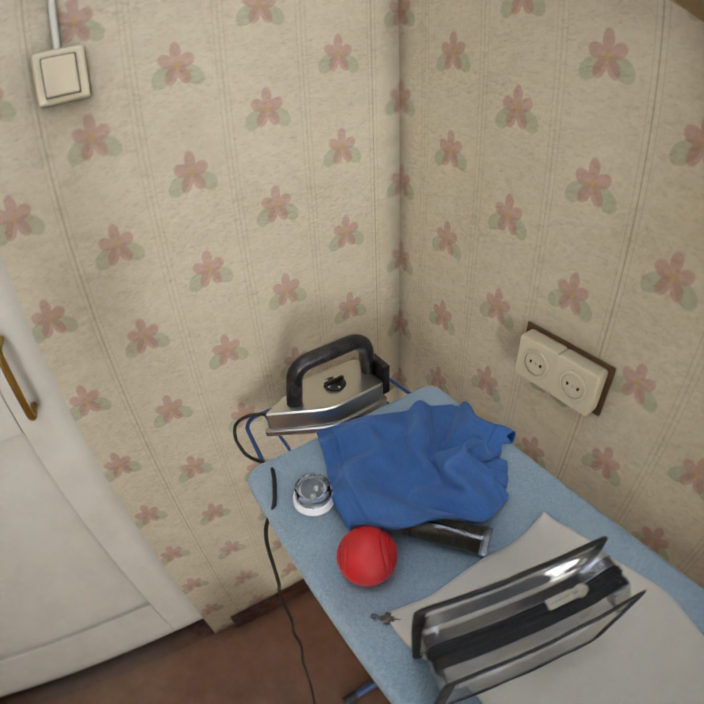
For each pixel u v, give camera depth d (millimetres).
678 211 427
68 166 500
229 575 1041
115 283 606
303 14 591
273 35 582
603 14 409
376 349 999
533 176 582
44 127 459
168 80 530
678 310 462
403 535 538
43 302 548
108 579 899
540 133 547
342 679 1019
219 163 627
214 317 732
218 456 860
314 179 733
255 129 636
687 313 453
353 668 1048
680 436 499
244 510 970
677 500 520
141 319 654
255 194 683
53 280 546
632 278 504
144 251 614
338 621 440
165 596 1021
